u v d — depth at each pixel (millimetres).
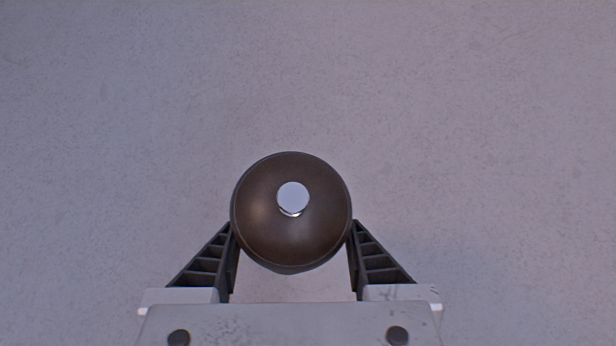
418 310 124
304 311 124
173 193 383
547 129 380
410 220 361
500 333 326
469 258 347
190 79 422
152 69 429
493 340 325
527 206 358
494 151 376
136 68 431
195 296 143
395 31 426
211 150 395
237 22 442
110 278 361
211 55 430
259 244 164
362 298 150
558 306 330
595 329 322
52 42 450
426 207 363
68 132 411
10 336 349
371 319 121
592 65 399
